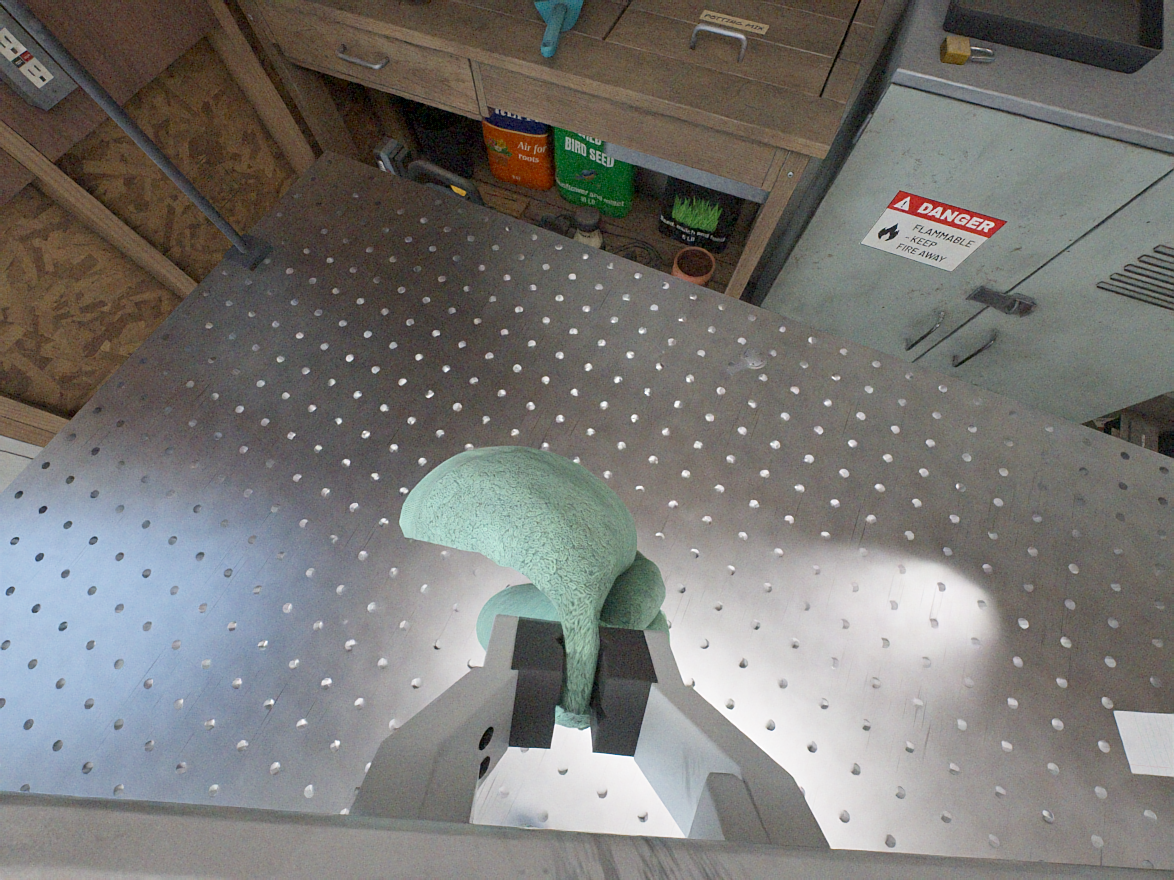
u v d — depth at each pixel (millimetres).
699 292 717
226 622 555
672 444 627
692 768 68
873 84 874
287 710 520
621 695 77
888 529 581
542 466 165
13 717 522
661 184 1481
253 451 634
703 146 778
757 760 63
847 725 505
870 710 510
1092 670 520
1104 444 616
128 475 624
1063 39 657
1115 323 868
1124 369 940
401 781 52
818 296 1111
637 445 627
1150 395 966
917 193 818
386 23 808
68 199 846
